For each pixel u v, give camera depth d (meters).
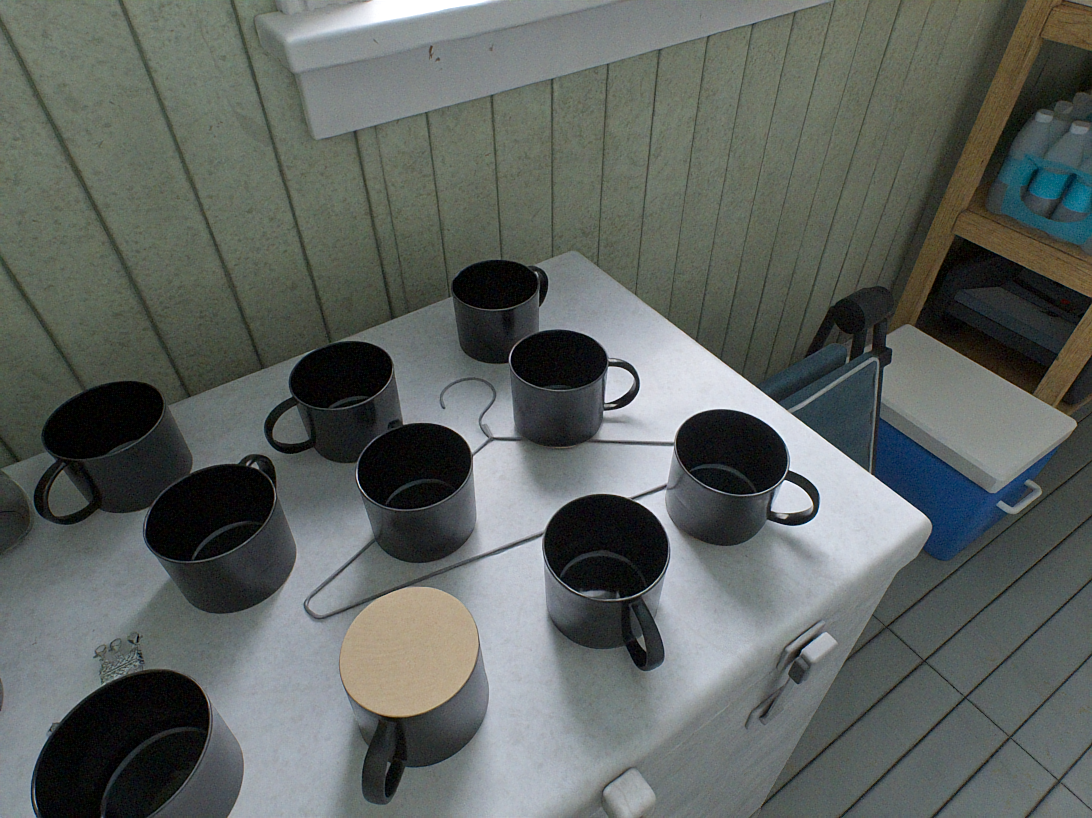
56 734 0.436
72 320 0.745
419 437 0.621
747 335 1.571
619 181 1.079
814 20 1.125
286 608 0.574
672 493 0.616
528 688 0.528
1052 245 1.498
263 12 0.685
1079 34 1.301
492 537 0.622
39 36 0.605
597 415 0.686
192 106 0.695
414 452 0.633
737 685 0.544
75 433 0.646
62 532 0.627
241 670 0.539
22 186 0.656
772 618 0.568
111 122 0.666
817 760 1.305
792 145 1.274
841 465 0.681
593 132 0.995
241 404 0.738
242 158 0.748
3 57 0.600
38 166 0.654
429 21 0.691
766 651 0.553
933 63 1.380
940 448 1.467
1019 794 1.270
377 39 0.673
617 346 0.805
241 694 0.526
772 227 1.386
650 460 0.685
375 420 0.657
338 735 0.505
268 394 0.749
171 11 0.645
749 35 1.062
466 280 0.790
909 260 1.825
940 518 1.542
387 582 0.591
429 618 0.486
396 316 0.980
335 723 0.511
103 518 0.637
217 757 0.444
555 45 0.862
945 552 1.576
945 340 1.955
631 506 0.559
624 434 0.709
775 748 0.864
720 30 0.999
